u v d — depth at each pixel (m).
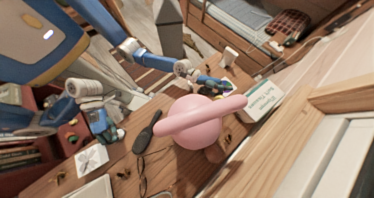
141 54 0.384
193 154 0.360
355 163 0.184
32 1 0.228
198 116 0.135
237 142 0.376
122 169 0.340
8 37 0.210
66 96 0.280
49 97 0.821
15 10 0.208
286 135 0.277
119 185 0.324
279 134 0.277
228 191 0.230
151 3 2.157
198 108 0.143
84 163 0.305
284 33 1.012
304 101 0.315
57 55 0.283
